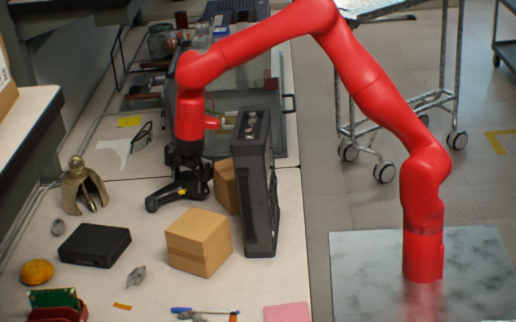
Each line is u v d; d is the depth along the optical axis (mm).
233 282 1422
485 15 5490
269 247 1468
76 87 2274
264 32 1423
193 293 1403
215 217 1460
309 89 4510
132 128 2141
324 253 2928
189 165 1635
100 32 2613
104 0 1605
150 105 2279
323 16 1386
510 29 5148
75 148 2055
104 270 1502
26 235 1657
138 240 1592
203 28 2396
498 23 5292
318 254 2926
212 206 1691
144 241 1586
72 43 2267
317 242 3003
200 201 1718
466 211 3102
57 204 1773
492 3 5747
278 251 1502
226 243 1476
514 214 3045
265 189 1393
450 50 4885
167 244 1453
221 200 1681
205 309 1342
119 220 1676
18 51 1683
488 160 3481
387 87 1409
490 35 5076
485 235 1684
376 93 1404
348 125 3390
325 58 4986
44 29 1673
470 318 1436
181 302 1382
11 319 1386
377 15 3052
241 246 1531
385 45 5104
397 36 5253
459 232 1705
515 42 4487
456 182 3326
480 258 1607
